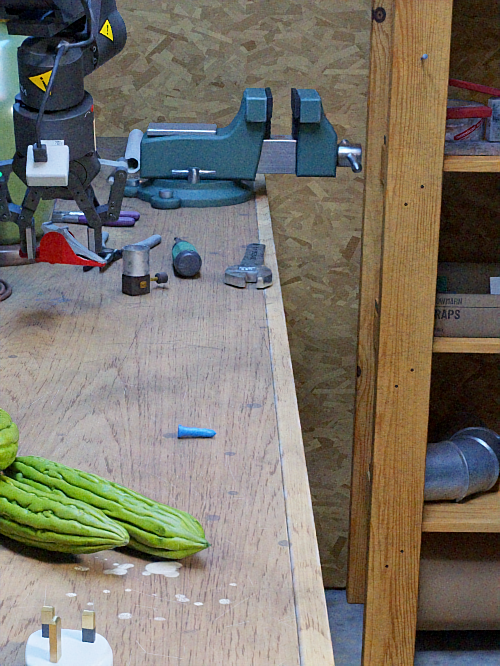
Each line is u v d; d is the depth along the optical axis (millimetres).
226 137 1968
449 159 2261
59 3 1245
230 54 2529
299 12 2510
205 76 2539
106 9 1331
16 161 1352
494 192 2606
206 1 2503
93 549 862
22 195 1589
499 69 2544
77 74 1297
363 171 2592
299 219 2615
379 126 2519
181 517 884
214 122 2563
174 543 874
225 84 2544
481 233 2627
